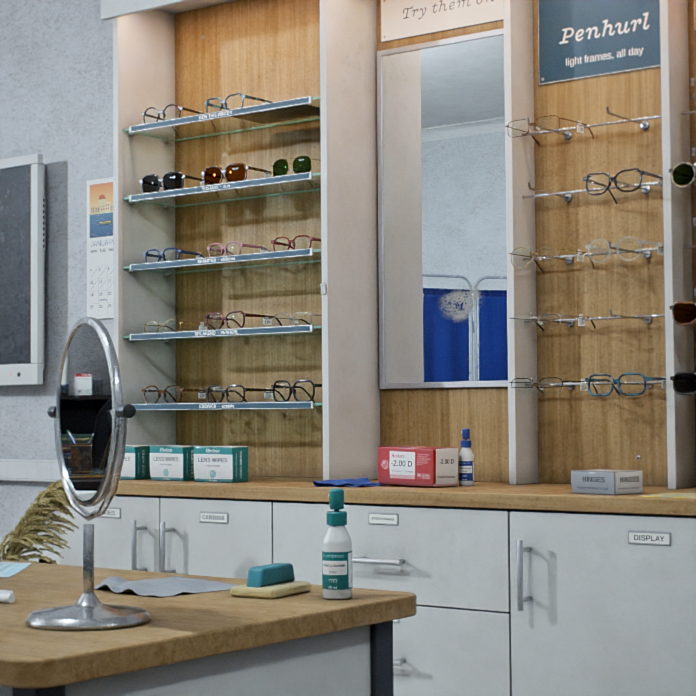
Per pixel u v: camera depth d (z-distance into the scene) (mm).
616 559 2863
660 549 2810
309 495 3297
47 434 4464
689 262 3206
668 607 2797
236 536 3432
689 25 3239
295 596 1762
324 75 3569
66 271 4436
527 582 2977
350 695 1723
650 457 3263
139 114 4028
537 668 2958
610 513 2896
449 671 3079
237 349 3977
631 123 3314
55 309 4460
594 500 2884
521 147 3411
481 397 3523
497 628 3015
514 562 2996
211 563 3475
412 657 3135
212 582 1900
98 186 4353
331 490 1740
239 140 3995
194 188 3809
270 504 3375
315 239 3630
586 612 2898
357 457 3615
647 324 3276
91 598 1548
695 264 3214
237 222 3990
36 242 4402
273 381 3900
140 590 1791
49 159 4495
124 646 1396
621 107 3329
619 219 3324
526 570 2979
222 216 4023
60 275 4451
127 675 1446
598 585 2884
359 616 1681
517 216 3387
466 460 3313
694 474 3192
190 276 4086
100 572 2046
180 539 3535
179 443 4091
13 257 4469
